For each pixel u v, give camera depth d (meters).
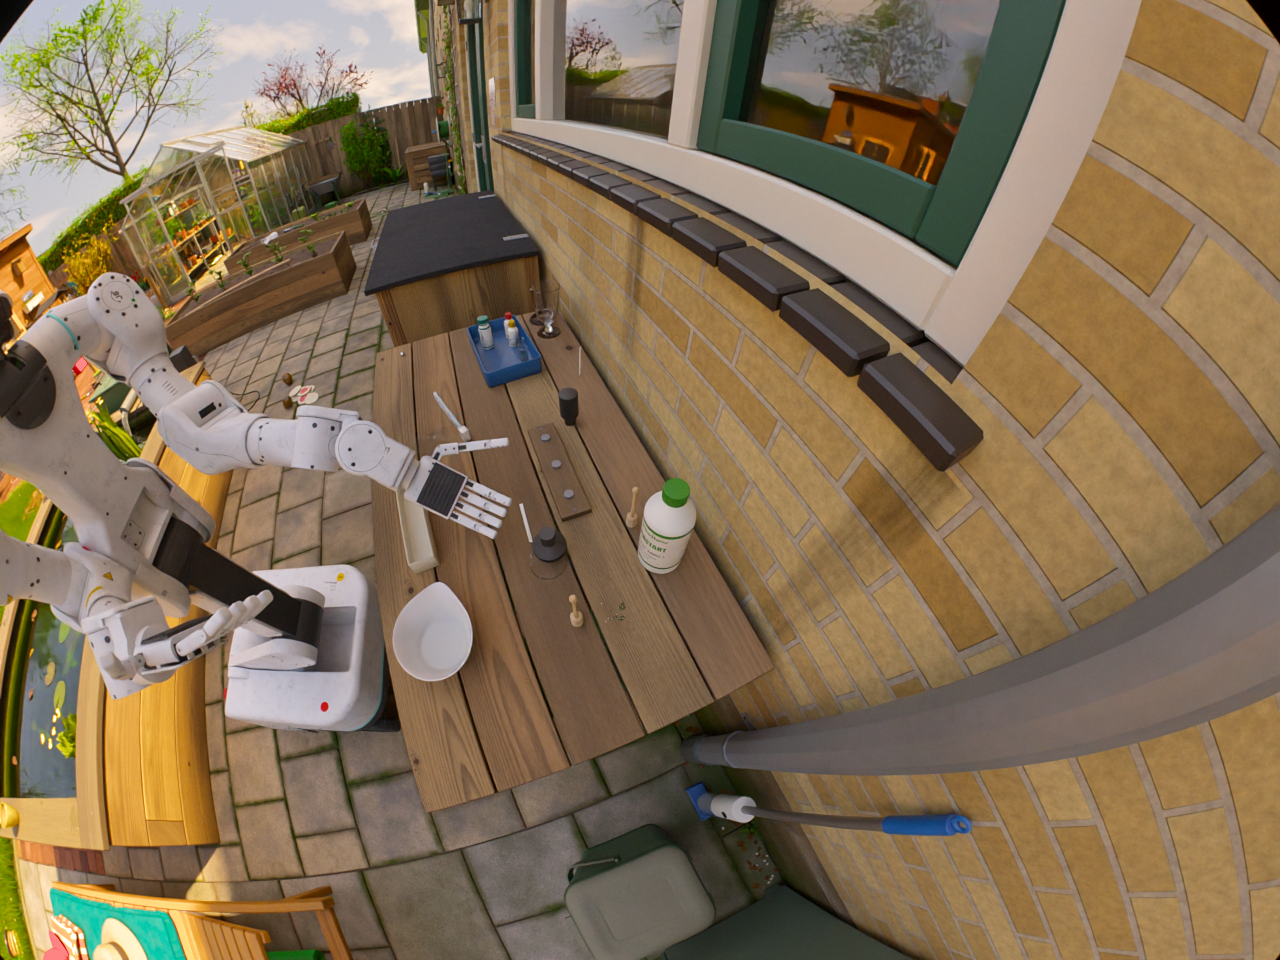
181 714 0.800
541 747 0.502
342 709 0.811
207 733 0.891
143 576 0.357
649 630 0.623
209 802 0.722
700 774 1.125
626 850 0.797
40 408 0.149
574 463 0.812
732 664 0.598
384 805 0.940
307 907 0.515
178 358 1.387
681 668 0.590
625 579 0.672
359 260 3.380
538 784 1.068
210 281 3.584
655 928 0.586
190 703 0.871
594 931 0.570
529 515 0.731
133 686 0.186
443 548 0.674
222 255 4.426
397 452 0.519
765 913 0.747
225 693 0.755
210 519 0.545
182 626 0.217
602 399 0.934
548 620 0.618
